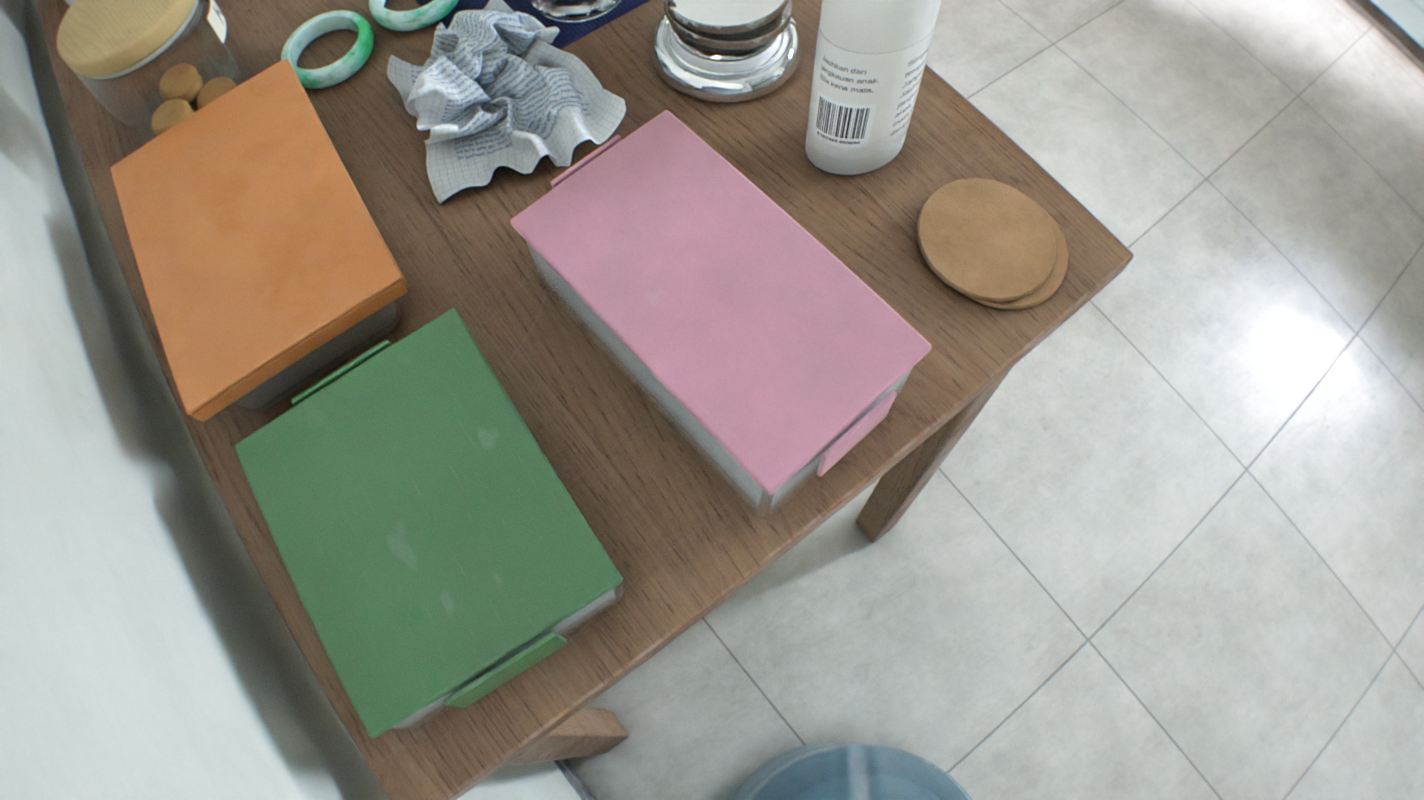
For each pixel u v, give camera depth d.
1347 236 1.401
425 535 0.406
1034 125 1.482
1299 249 1.388
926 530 1.209
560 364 0.498
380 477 0.418
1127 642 1.141
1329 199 1.433
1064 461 1.244
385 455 0.422
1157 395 1.282
